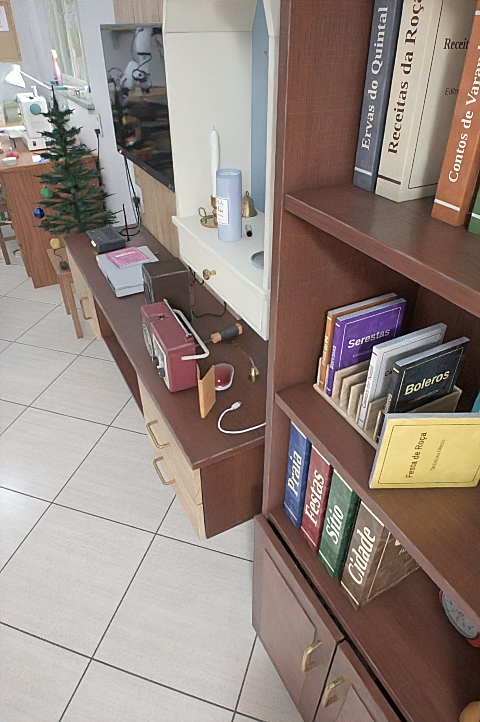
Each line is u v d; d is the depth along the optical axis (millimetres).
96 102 2493
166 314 1271
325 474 753
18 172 2631
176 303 1446
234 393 1229
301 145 551
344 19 493
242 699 1196
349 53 516
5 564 1502
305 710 1054
